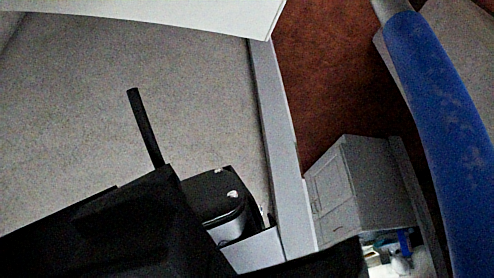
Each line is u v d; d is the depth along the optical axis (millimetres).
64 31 719
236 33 442
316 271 54
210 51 836
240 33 443
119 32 776
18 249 88
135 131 619
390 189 2236
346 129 2371
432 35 123
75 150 551
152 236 54
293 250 556
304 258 59
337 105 2085
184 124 667
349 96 2006
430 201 3314
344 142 2401
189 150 634
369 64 1745
